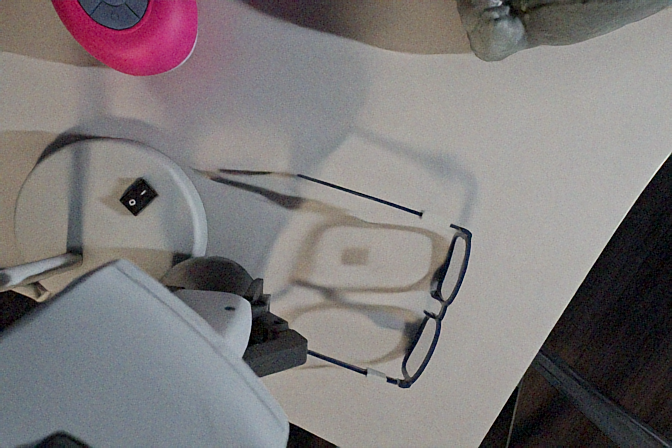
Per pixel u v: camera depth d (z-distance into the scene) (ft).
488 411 1.200
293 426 3.869
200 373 0.299
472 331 1.166
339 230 1.129
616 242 3.600
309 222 1.127
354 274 1.146
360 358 1.181
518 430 3.854
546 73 1.067
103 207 1.055
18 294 3.709
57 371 0.273
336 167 1.105
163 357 0.290
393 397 1.196
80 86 1.082
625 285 3.652
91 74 1.078
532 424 3.844
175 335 0.298
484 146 1.094
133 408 0.283
